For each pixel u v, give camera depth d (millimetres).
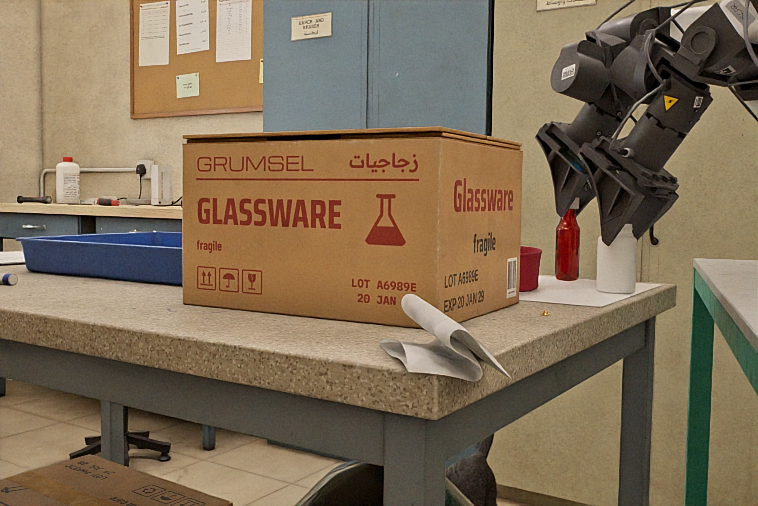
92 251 1079
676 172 2110
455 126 2460
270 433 645
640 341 1059
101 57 4044
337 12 2682
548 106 2294
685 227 2104
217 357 638
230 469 2694
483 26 2393
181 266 1000
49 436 3029
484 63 2397
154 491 1348
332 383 576
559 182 1121
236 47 3525
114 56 3990
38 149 4335
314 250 758
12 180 4216
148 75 3845
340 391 573
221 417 674
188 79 3696
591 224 2242
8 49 4162
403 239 711
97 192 4113
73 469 1450
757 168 2002
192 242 832
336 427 608
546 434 2346
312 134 753
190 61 3686
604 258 986
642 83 939
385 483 579
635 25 1034
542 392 763
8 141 4186
